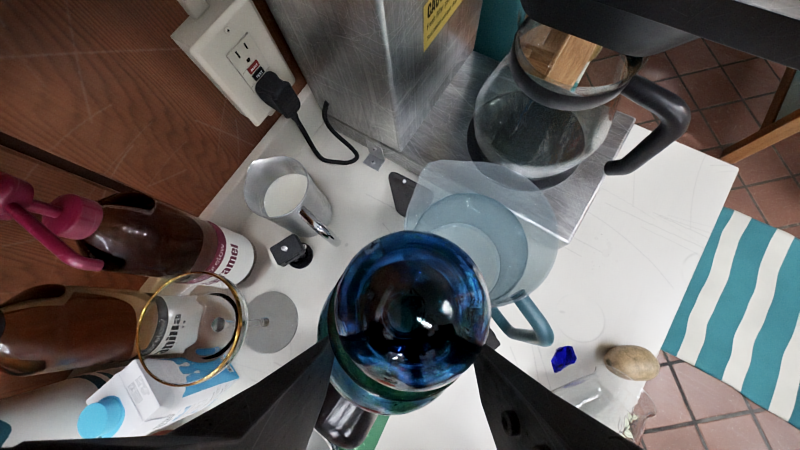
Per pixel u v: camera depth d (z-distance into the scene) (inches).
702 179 16.87
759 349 44.53
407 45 11.23
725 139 54.14
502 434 3.50
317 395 3.94
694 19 5.26
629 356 13.41
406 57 11.64
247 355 16.70
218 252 13.38
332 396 12.32
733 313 46.15
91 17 9.13
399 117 14.03
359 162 19.31
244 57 12.30
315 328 16.73
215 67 11.58
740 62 58.04
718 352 44.79
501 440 3.53
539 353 15.30
